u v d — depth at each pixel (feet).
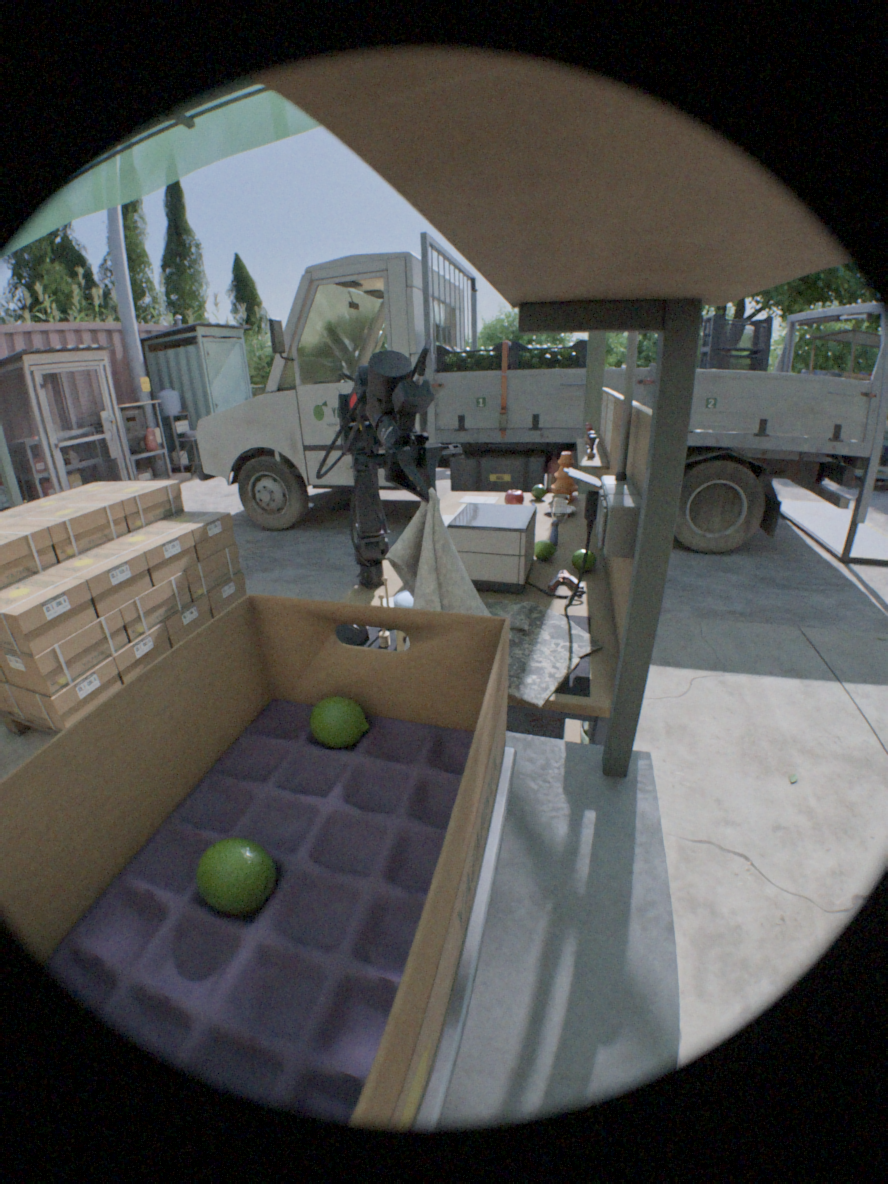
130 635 6.348
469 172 0.408
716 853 4.177
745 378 9.322
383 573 3.887
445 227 0.583
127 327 20.506
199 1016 0.856
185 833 1.317
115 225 18.595
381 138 0.332
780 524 13.101
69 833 1.036
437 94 0.267
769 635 7.661
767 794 4.727
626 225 0.568
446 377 11.129
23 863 0.906
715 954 3.317
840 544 11.046
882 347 8.087
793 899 3.604
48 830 0.980
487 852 1.329
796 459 11.053
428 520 2.097
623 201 0.478
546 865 1.537
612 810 1.722
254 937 1.033
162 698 1.336
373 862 1.252
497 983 1.202
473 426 11.438
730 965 3.204
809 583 9.407
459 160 0.381
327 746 1.654
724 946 3.363
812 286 30.230
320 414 12.541
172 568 7.026
